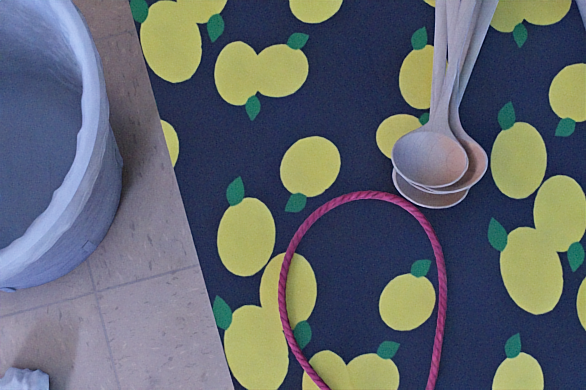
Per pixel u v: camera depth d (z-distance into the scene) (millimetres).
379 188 776
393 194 775
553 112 782
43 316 1505
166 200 1524
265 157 778
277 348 762
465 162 733
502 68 786
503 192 775
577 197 774
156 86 785
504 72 786
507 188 775
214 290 767
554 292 766
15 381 1452
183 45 789
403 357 761
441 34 770
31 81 1524
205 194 775
